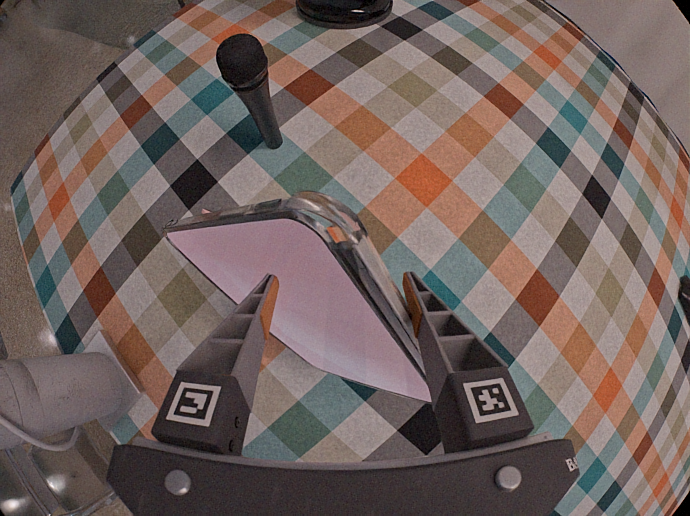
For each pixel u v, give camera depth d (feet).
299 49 1.365
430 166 1.223
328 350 0.667
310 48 1.364
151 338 1.116
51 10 6.720
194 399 0.227
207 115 1.301
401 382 0.632
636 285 1.099
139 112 1.331
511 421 0.200
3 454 1.240
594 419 0.990
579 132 1.260
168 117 1.311
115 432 1.032
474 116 1.269
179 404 0.221
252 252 0.415
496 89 1.303
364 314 0.412
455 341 0.300
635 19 0.957
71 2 6.496
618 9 1.019
